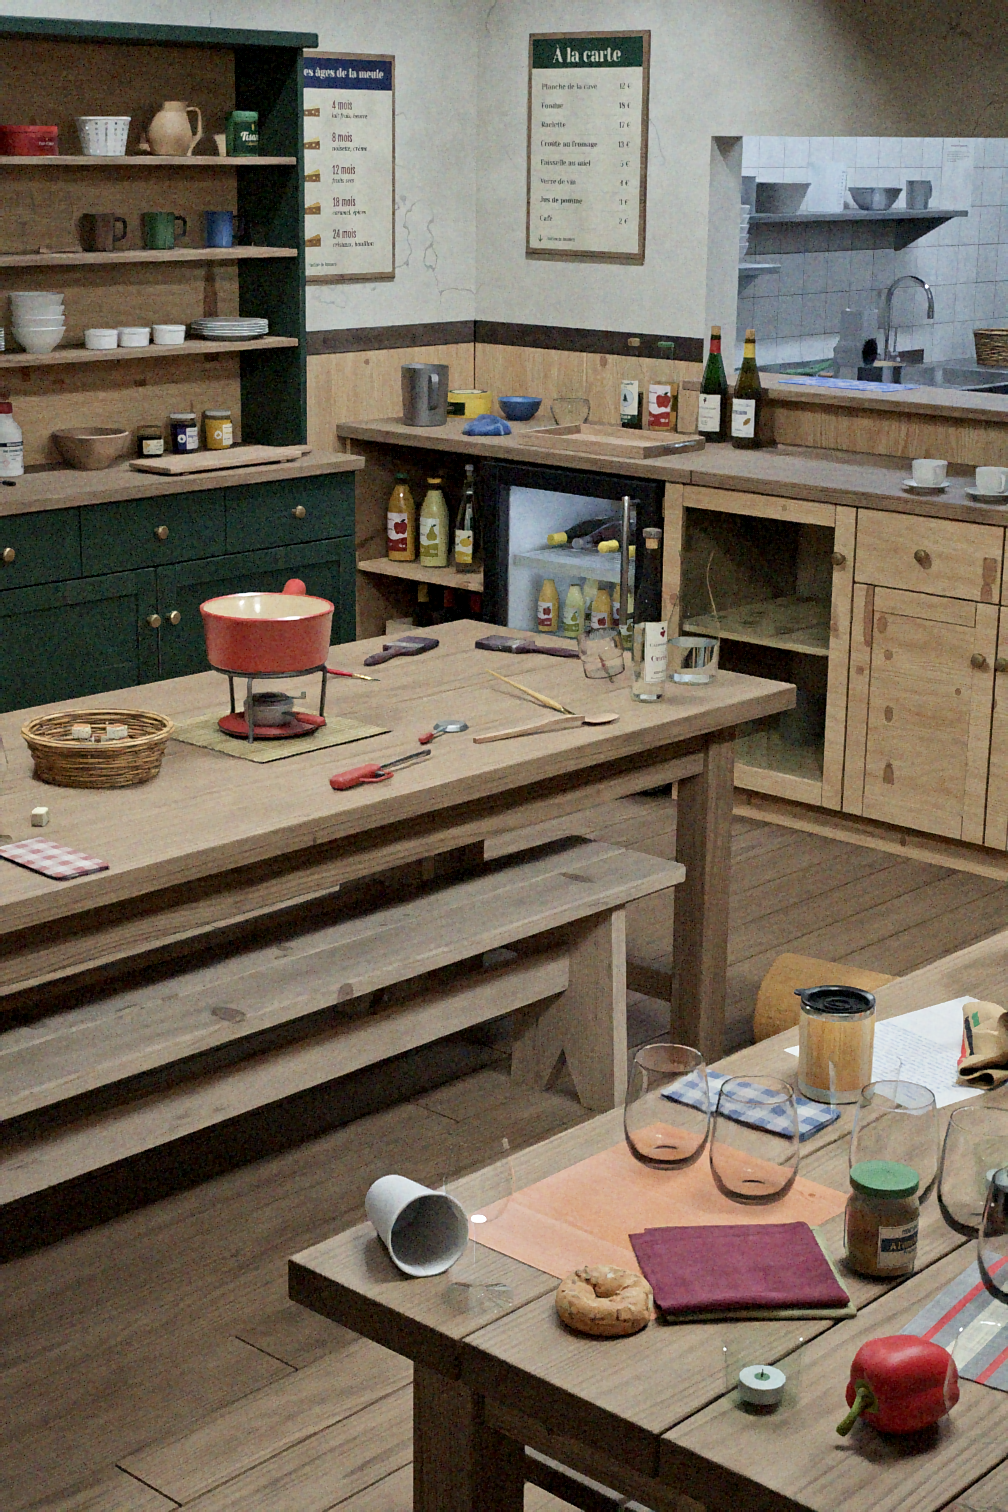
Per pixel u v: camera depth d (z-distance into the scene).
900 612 5.556
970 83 5.839
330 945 3.764
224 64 6.218
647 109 6.530
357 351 7.469
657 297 6.642
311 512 6.147
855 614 5.646
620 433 6.425
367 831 3.628
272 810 3.450
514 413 6.833
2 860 3.197
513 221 6.962
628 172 6.610
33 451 5.989
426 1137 4.110
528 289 6.971
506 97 6.891
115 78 5.964
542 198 6.847
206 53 6.167
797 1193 2.208
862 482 5.686
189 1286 3.567
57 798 3.500
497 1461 2.118
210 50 6.175
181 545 5.835
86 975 4.009
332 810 3.454
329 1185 3.917
